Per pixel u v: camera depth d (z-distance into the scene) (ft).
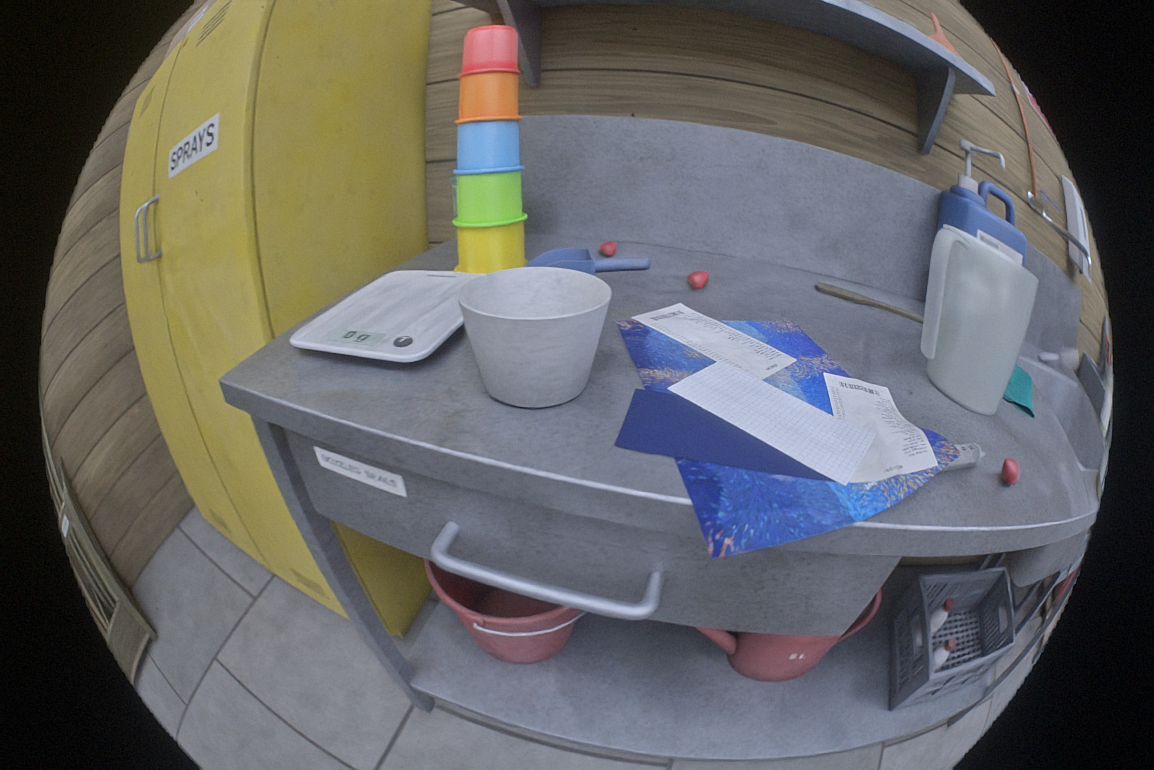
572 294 1.246
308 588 3.086
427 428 1.033
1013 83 0.781
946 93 1.182
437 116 2.505
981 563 2.650
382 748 2.263
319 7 1.245
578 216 2.563
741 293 1.895
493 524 1.103
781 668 2.277
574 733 2.172
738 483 0.891
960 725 1.448
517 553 1.135
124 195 1.761
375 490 1.195
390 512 1.224
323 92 1.612
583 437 1.024
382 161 2.260
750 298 1.848
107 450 2.477
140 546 2.870
